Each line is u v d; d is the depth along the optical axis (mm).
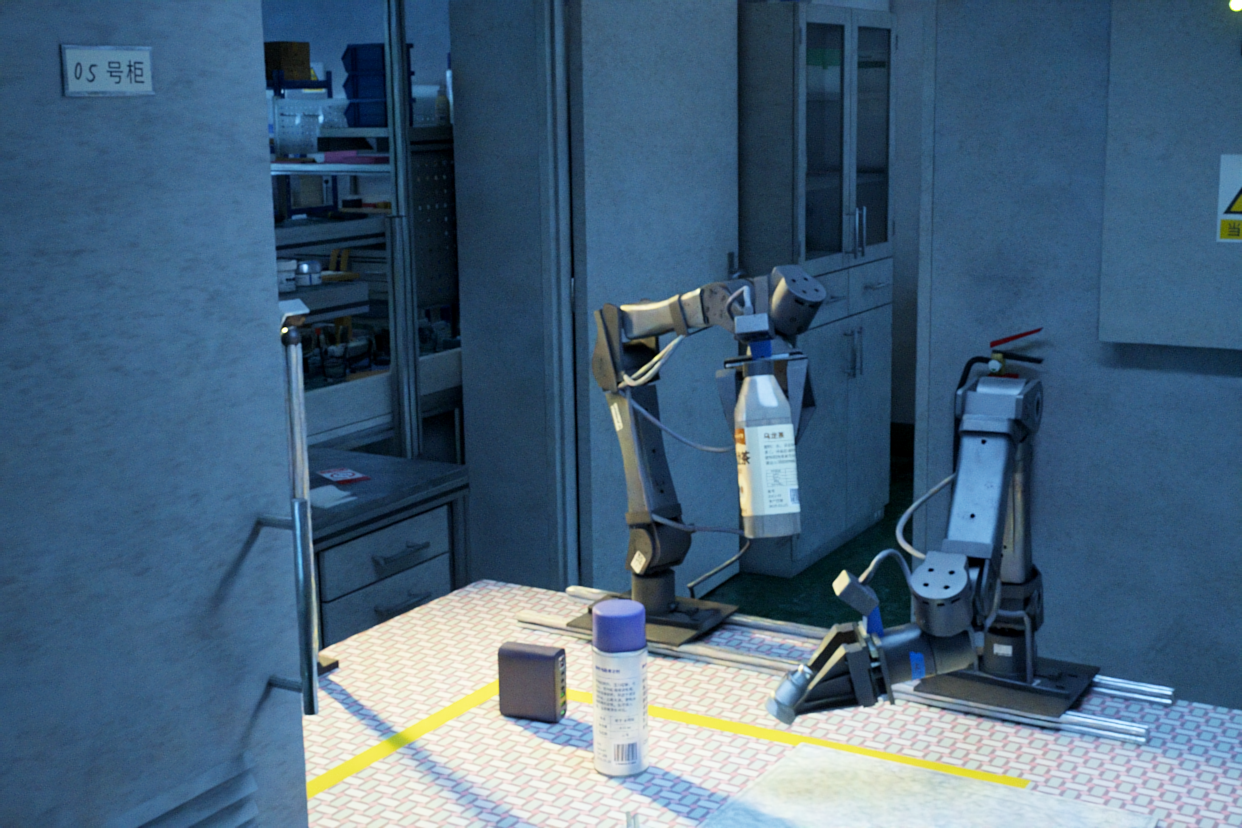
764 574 5258
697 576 4974
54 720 1035
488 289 4239
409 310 4025
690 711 2033
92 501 1048
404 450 4069
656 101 4479
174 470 1110
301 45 10071
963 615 1695
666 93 4531
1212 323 3151
